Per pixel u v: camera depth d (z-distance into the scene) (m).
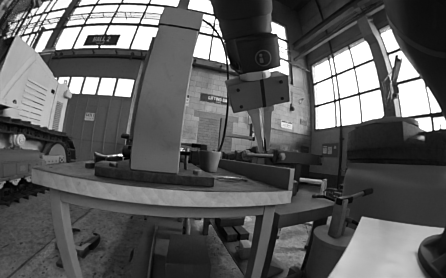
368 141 0.697
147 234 1.214
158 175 0.353
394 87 1.700
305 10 6.314
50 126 2.158
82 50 3.896
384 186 0.552
